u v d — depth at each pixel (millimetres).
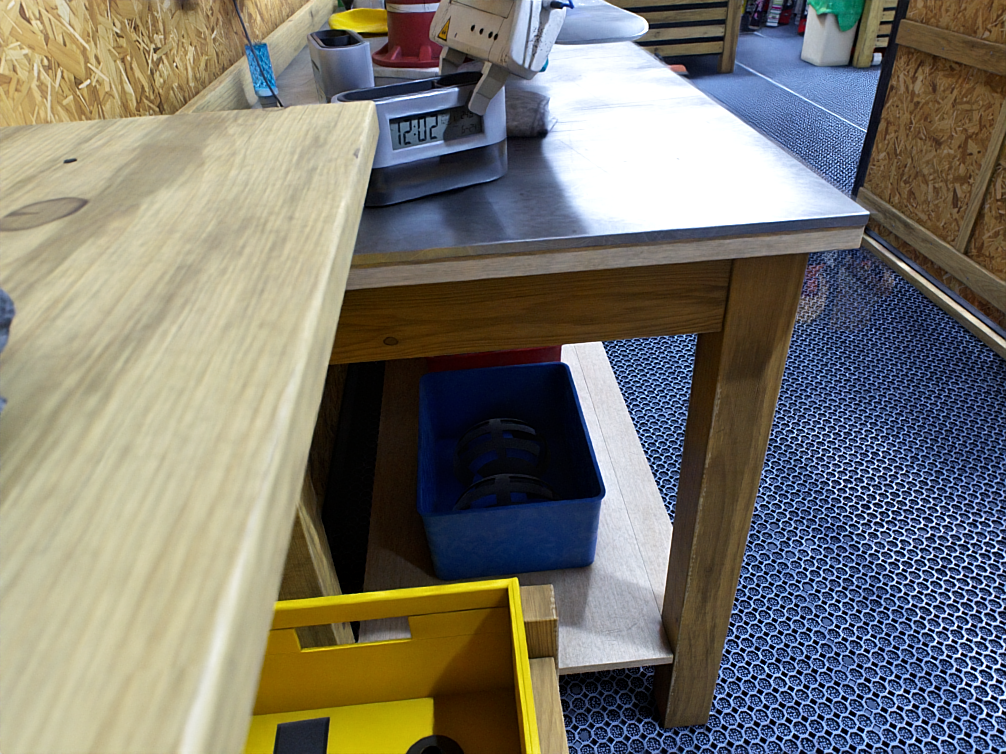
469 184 731
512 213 671
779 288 704
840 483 1618
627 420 1521
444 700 687
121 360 195
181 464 157
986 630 1290
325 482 1559
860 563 1423
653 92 1038
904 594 1366
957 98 2080
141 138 389
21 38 578
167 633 120
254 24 1301
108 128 412
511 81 1146
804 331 2169
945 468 1636
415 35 1200
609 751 1142
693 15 4906
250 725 675
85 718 108
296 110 426
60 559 136
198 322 211
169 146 373
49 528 143
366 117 404
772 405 789
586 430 1232
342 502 1646
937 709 1173
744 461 834
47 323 215
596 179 739
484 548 1141
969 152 2051
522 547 1148
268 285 230
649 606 1125
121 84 749
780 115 4140
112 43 737
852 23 4970
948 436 1733
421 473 1161
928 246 2243
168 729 106
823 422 1804
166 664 115
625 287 695
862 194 2583
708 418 801
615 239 625
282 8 1545
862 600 1350
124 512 145
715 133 853
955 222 2134
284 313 213
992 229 1988
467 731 660
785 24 6646
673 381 1976
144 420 172
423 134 684
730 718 1178
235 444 162
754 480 854
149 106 814
